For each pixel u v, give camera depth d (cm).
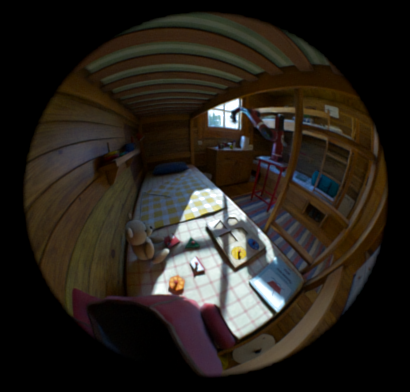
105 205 38.1
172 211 69.8
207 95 61.3
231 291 28.6
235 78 33.4
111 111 36.5
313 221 100.4
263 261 38.5
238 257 40.8
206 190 94.7
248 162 178.1
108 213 40.0
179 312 8.2
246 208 135.7
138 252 32.0
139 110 75.8
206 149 179.8
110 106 30.2
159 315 5.3
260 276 31.5
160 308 6.7
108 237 33.8
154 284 29.6
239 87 41.3
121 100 38.2
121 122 57.3
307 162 149.5
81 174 20.8
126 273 33.1
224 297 26.8
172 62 17.5
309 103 84.0
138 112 77.6
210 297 27.3
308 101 83.1
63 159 9.7
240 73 26.0
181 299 14.3
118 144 57.6
